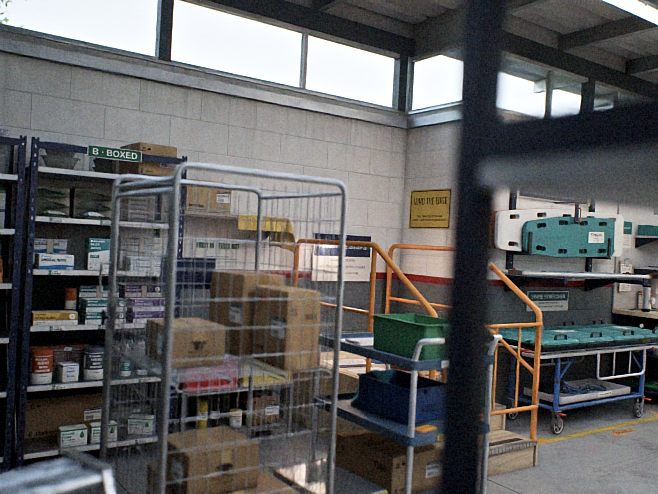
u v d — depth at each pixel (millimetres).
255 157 4881
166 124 4475
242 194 4830
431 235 5424
